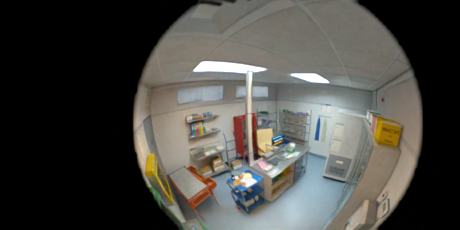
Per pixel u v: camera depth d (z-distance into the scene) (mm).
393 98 954
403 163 451
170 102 1879
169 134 1950
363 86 2387
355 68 1137
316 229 1388
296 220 1715
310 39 674
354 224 554
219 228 1231
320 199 2283
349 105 3444
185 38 394
